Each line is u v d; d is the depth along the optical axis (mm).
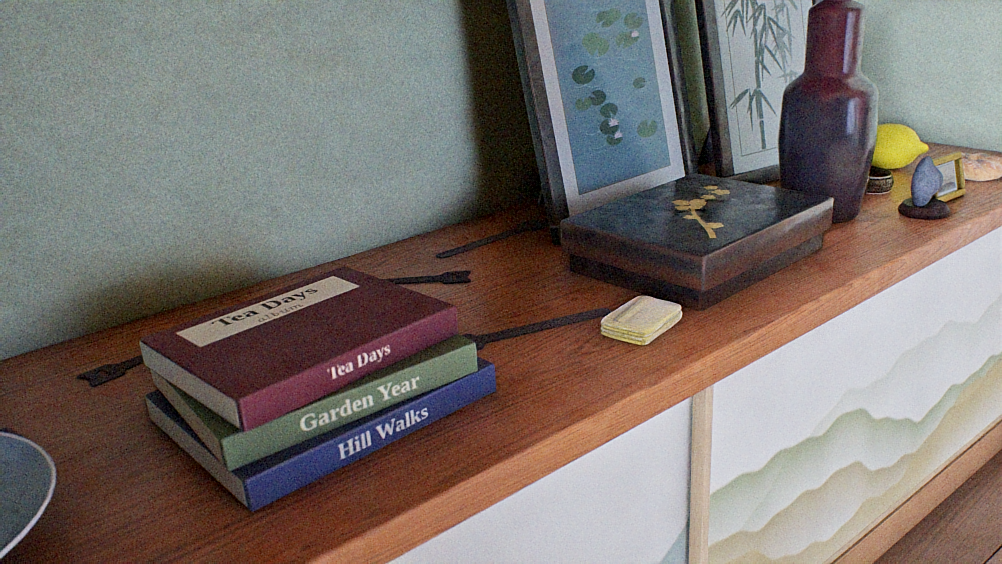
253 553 601
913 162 1434
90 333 985
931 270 1168
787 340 921
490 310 971
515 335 901
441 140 1226
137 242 992
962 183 1240
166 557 603
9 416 810
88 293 972
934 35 1496
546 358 852
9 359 929
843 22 1086
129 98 946
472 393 774
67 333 968
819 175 1141
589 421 742
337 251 1164
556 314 949
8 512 614
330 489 667
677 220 1013
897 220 1168
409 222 1228
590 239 1013
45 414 809
